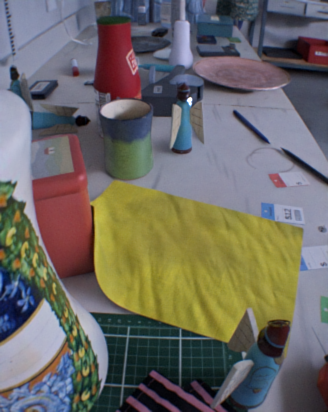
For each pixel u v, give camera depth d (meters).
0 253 0.131
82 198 0.301
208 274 0.369
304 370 0.283
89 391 0.228
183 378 0.277
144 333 0.311
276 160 0.553
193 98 0.658
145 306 0.335
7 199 0.123
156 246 0.399
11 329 0.156
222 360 0.291
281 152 0.574
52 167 0.293
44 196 0.282
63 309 0.208
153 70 0.786
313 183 0.507
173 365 0.287
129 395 0.263
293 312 0.331
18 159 0.124
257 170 0.528
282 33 3.713
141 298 0.343
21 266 0.152
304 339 0.308
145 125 0.454
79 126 0.622
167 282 0.360
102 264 0.356
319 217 0.447
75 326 0.224
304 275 0.370
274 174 0.521
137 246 0.399
